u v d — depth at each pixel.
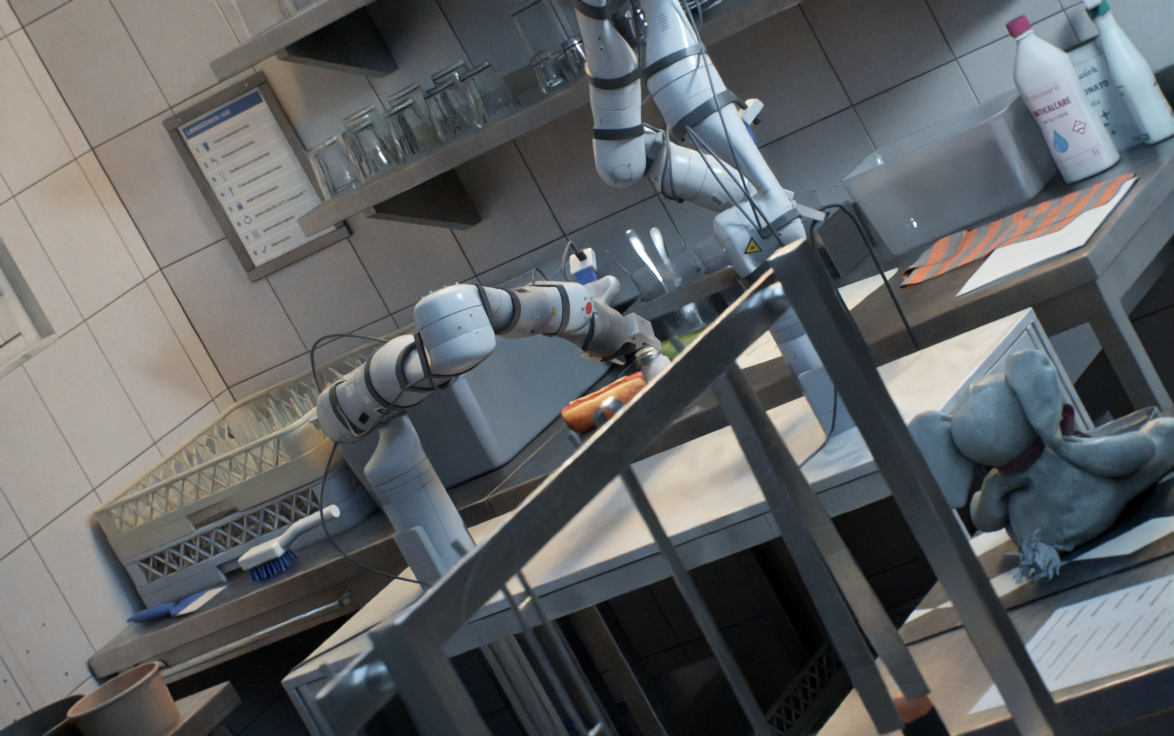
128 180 6.360
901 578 5.978
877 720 2.509
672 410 2.344
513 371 5.663
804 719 5.765
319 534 5.797
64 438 6.052
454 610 2.079
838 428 4.630
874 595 2.528
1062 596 3.387
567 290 4.887
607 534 4.787
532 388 5.696
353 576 5.583
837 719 3.388
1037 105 5.316
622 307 5.980
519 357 5.689
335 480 5.763
